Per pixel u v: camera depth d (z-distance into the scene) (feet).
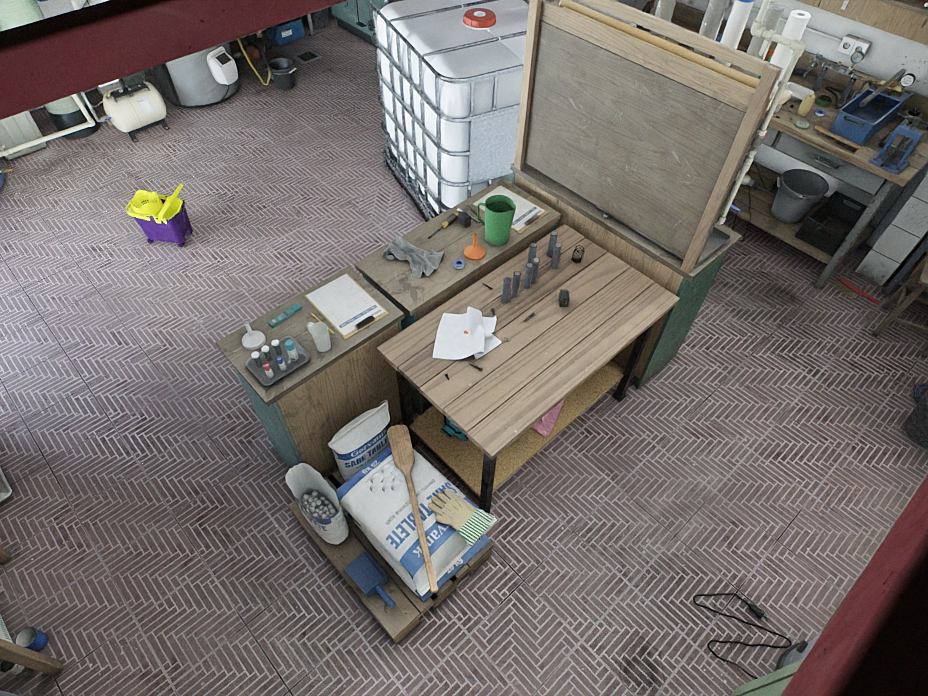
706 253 8.821
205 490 9.641
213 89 16.385
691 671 8.097
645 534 9.262
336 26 19.759
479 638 8.326
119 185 14.469
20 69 2.297
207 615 8.477
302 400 7.819
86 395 10.740
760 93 6.456
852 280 12.714
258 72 17.853
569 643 8.297
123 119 15.013
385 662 8.129
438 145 11.307
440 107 10.781
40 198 14.137
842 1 11.248
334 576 8.826
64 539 9.128
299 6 2.899
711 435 10.356
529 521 9.373
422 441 9.517
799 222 12.847
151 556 8.981
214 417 10.483
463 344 8.073
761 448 10.208
